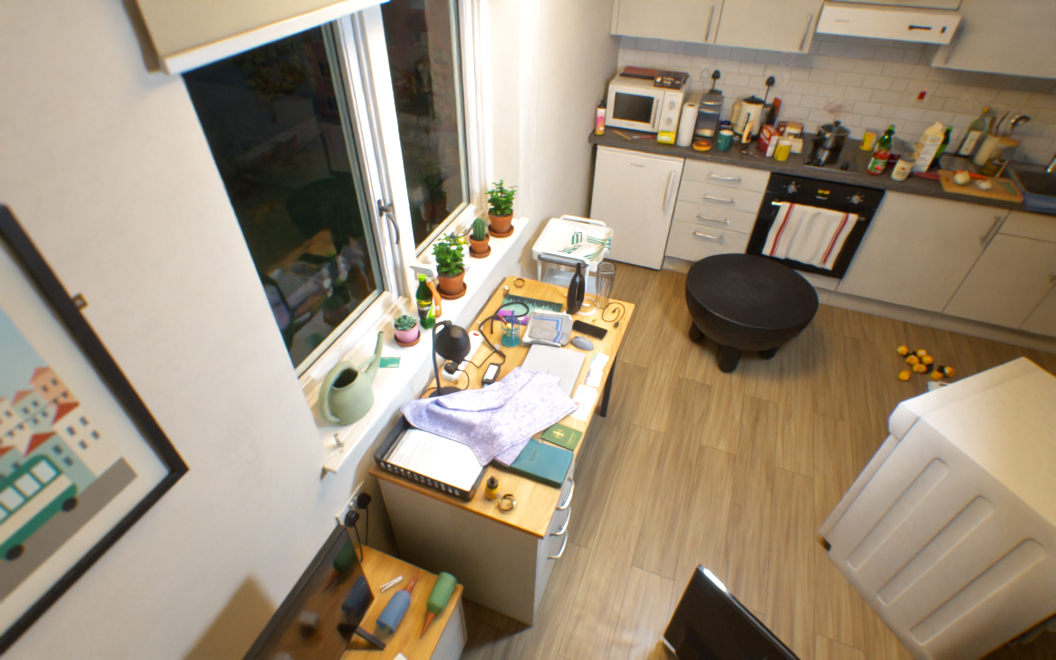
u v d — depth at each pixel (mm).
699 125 3436
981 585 1724
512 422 1864
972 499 1681
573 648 2054
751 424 2866
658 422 2872
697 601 1736
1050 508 1526
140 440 968
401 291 2051
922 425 1774
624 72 3505
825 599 2194
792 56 3279
